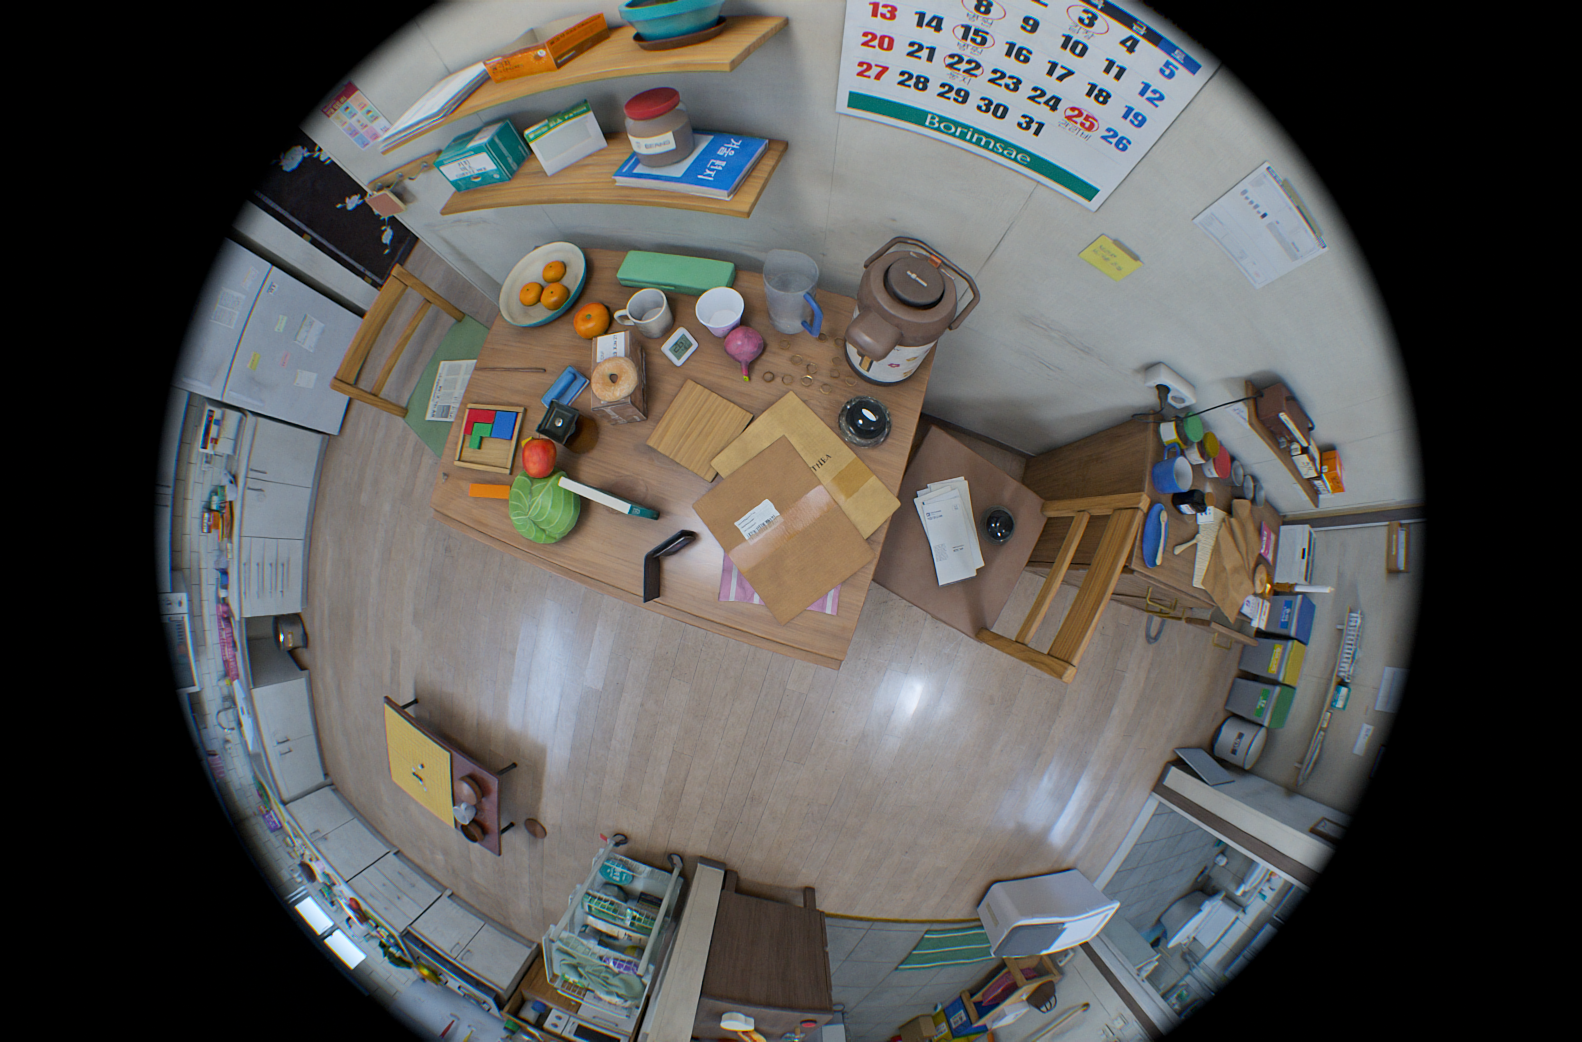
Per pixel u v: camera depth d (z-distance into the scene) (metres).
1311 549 1.229
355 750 1.638
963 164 0.505
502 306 0.935
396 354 1.080
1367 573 0.659
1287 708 1.151
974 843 1.648
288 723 1.234
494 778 1.413
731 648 1.683
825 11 0.254
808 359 0.983
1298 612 1.200
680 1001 0.735
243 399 0.691
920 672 1.681
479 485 0.955
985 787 1.660
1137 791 1.651
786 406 0.967
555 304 0.951
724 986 0.881
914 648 1.684
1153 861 1.618
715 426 0.963
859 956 1.616
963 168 0.514
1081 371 0.953
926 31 0.251
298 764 1.216
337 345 1.406
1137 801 1.648
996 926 1.341
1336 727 0.604
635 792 1.657
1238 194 0.202
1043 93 0.284
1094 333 0.783
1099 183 0.397
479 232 0.965
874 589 1.692
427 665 1.671
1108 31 0.101
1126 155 0.308
